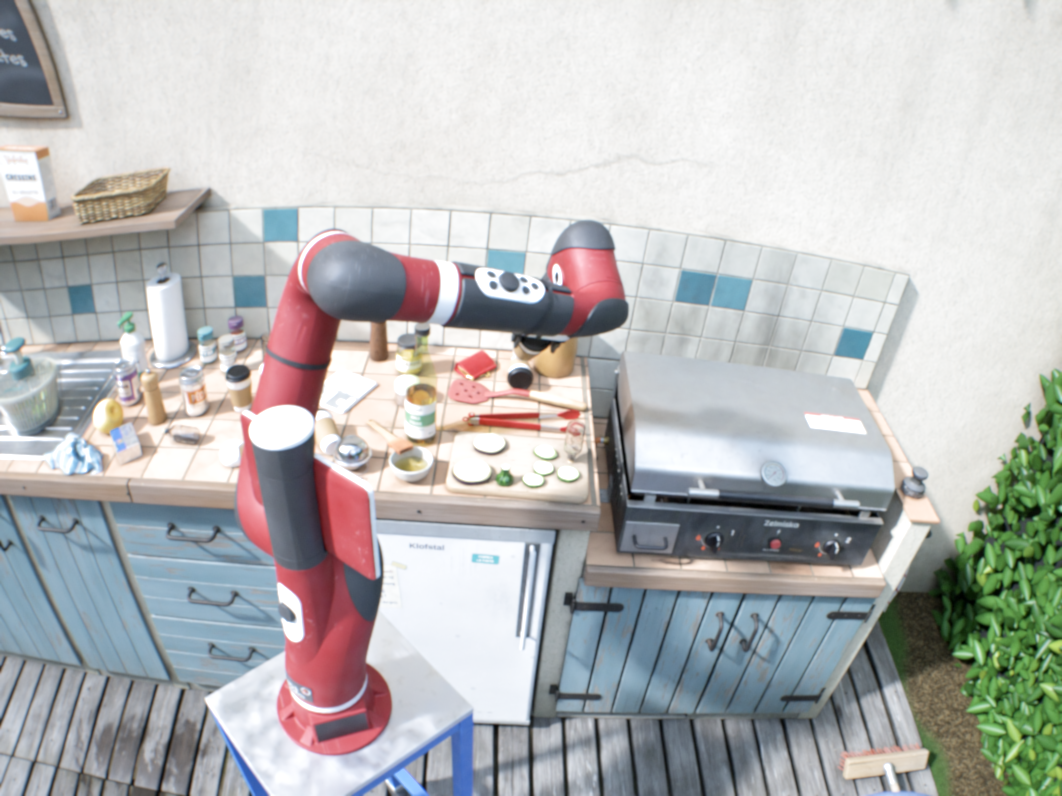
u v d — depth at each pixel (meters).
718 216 1.835
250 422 0.926
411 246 1.785
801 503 1.673
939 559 2.839
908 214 1.847
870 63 1.540
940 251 1.928
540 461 1.665
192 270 1.721
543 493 1.603
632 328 2.017
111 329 1.786
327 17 1.340
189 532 1.593
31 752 1.715
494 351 2.017
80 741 1.808
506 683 2.025
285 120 1.513
